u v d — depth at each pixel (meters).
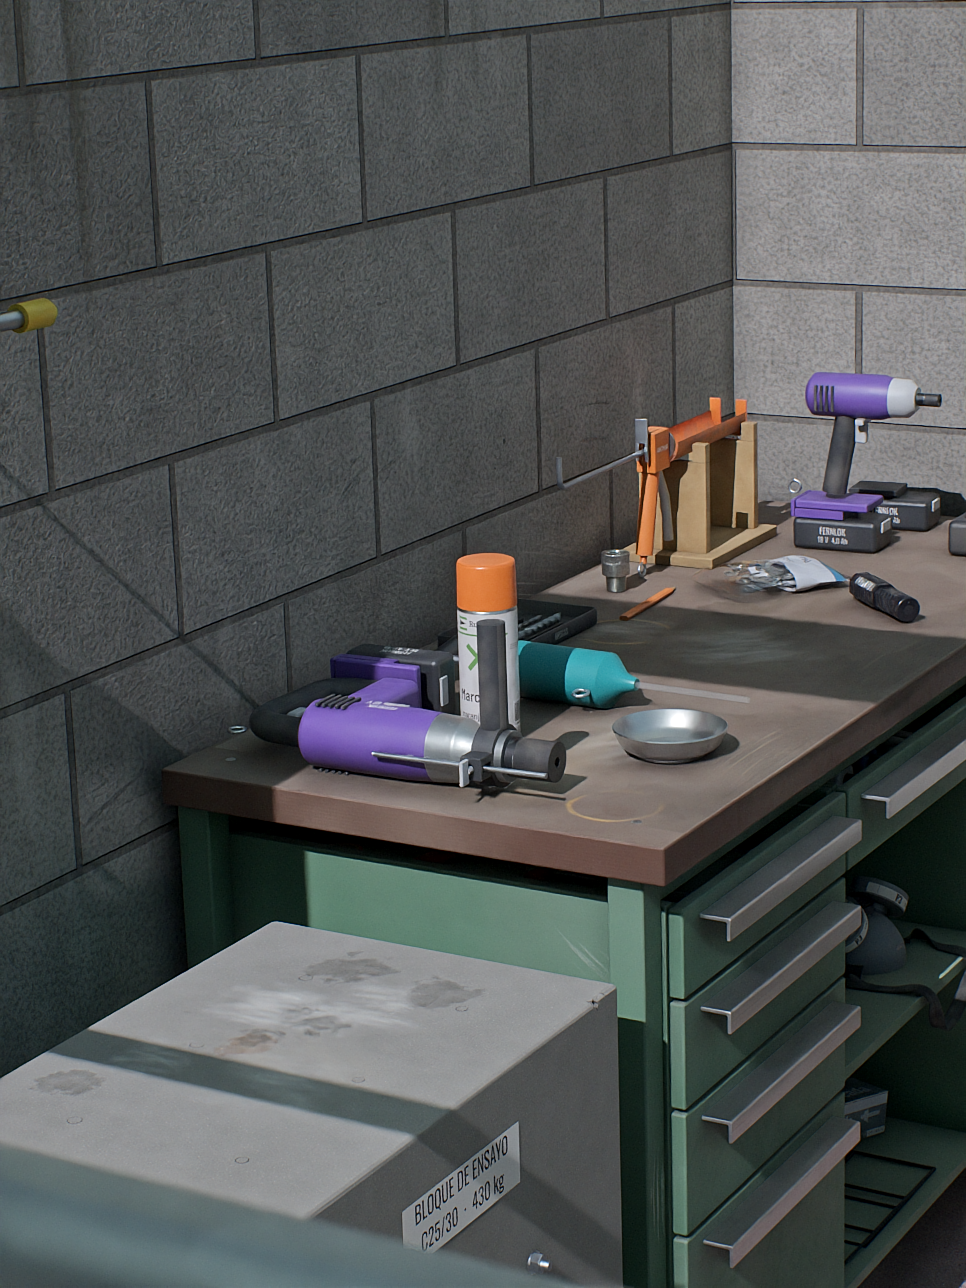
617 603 3.595
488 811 2.802
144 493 2.932
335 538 3.262
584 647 3.393
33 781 2.821
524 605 3.544
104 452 2.865
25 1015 2.850
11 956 2.820
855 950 3.508
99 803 2.921
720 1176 2.910
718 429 3.830
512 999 2.639
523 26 3.515
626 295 3.837
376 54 3.229
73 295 2.795
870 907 3.532
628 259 3.830
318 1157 2.322
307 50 3.106
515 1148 2.520
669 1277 2.872
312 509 3.213
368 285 3.266
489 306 3.515
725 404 4.151
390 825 2.837
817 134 4.006
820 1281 3.190
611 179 3.763
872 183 3.982
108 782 2.930
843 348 4.066
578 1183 2.639
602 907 2.803
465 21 3.392
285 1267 0.651
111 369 2.861
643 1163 2.804
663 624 3.486
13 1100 2.451
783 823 3.118
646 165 3.847
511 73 3.502
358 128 3.212
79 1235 0.677
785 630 3.441
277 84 3.063
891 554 3.808
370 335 3.281
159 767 3.006
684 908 2.767
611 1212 2.709
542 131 3.585
